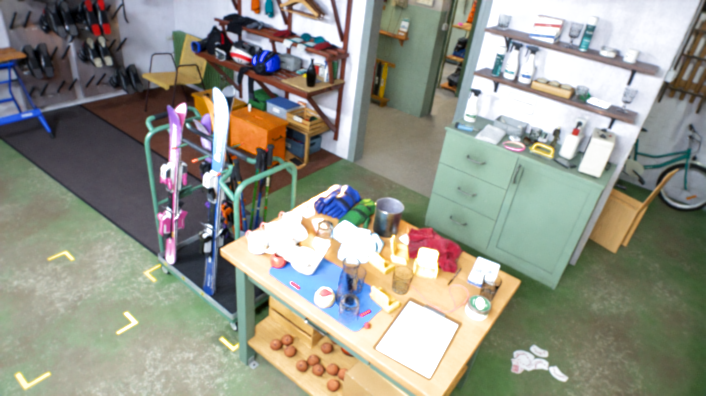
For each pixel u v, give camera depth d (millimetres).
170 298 2657
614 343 2750
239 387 2215
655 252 3675
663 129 4415
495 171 3053
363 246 1983
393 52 5563
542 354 2609
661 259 3597
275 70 4012
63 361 2211
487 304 1770
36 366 2167
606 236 3617
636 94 2735
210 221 2326
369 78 4041
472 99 3420
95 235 3057
